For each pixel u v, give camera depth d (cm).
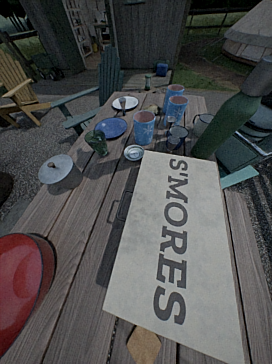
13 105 154.5
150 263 18.3
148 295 16.3
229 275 16.9
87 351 19.2
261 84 18.4
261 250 81.7
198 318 14.7
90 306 22.3
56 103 112.2
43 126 188.8
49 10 224.1
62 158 31.8
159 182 26.3
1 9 2333.8
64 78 322.0
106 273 25.1
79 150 47.0
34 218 32.7
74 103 227.3
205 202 23.2
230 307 15.0
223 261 17.8
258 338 35.8
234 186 110.5
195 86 239.4
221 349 13.2
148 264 18.3
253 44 268.7
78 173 35.3
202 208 22.6
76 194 36.3
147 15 229.3
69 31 270.8
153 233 20.7
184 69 303.3
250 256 47.9
